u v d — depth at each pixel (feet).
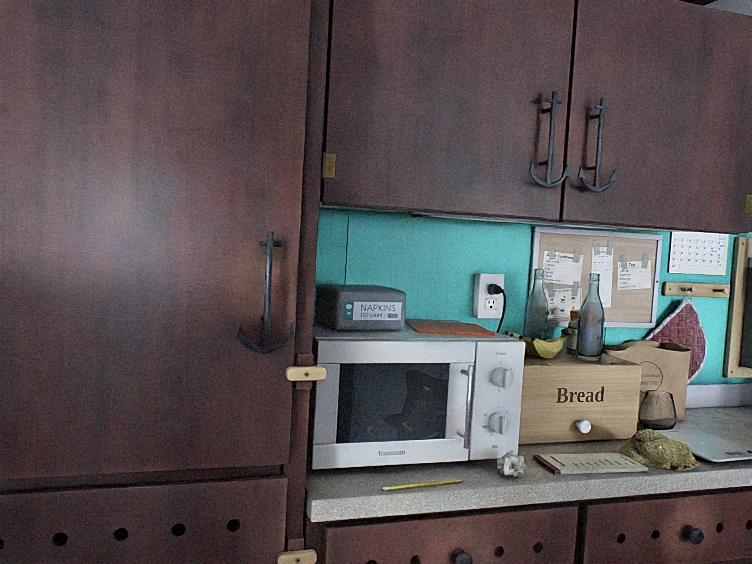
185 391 3.566
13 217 3.247
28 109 3.233
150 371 3.502
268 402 3.712
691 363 6.404
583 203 4.834
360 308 4.558
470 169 4.532
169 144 3.448
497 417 4.469
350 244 5.471
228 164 3.549
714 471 4.730
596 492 4.418
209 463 3.634
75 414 3.402
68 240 3.332
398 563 4.036
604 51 4.796
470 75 4.482
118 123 3.365
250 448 3.699
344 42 4.196
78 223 3.340
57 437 3.383
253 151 3.585
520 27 4.572
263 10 3.547
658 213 5.049
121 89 3.357
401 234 5.605
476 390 4.483
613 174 4.753
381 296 4.626
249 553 3.741
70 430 3.400
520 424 5.059
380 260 5.563
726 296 6.689
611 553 4.534
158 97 3.415
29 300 3.296
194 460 3.607
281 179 3.643
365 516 3.910
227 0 3.486
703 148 5.137
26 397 3.324
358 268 5.508
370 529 3.962
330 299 4.643
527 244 5.990
